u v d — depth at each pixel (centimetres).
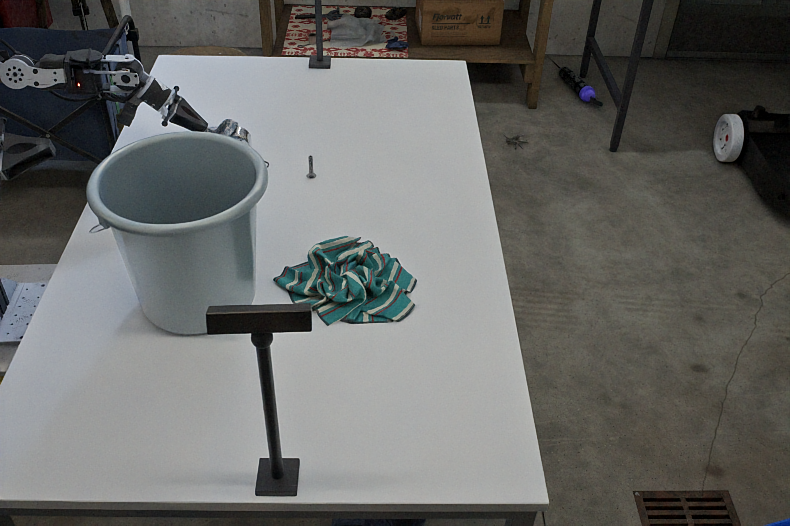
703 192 315.4
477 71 390.9
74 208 294.6
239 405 126.1
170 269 125.0
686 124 357.1
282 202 168.7
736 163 333.0
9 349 175.2
